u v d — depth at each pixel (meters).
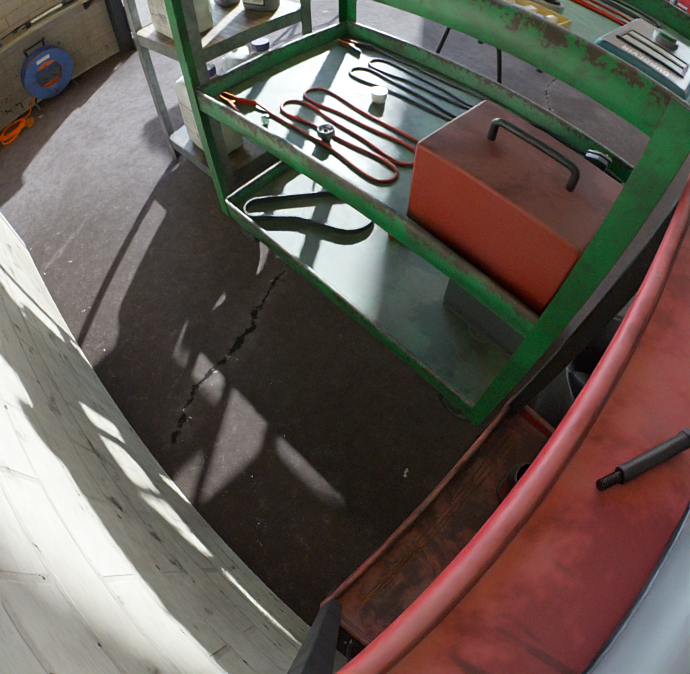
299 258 0.982
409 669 0.141
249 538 0.863
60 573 0.248
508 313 0.553
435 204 0.567
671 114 0.228
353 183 0.623
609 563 0.157
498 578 0.158
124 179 1.365
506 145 0.514
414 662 0.142
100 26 1.702
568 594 0.152
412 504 0.901
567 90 1.665
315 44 0.900
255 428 0.978
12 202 1.358
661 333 0.211
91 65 1.843
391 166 0.693
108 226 1.264
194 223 1.255
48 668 0.147
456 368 0.902
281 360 1.055
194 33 0.787
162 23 0.854
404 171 0.694
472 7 0.289
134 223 1.264
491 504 0.707
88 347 1.067
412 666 0.142
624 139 1.515
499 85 0.774
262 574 0.827
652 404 0.192
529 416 0.761
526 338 0.550
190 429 0.973
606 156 0.669
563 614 0.148
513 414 0.770
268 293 1.140
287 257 0.997
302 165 0.675
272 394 1.015
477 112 0.547
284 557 0.846
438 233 0.605
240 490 0.912
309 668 0.228
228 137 1.200
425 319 0.955
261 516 0.887
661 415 0.189
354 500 0.906
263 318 1.106
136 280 1.164
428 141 0.511
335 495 0.911
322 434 0.973
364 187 0.675
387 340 0.900
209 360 1.053
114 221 1.273
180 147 1.285
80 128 1.551
